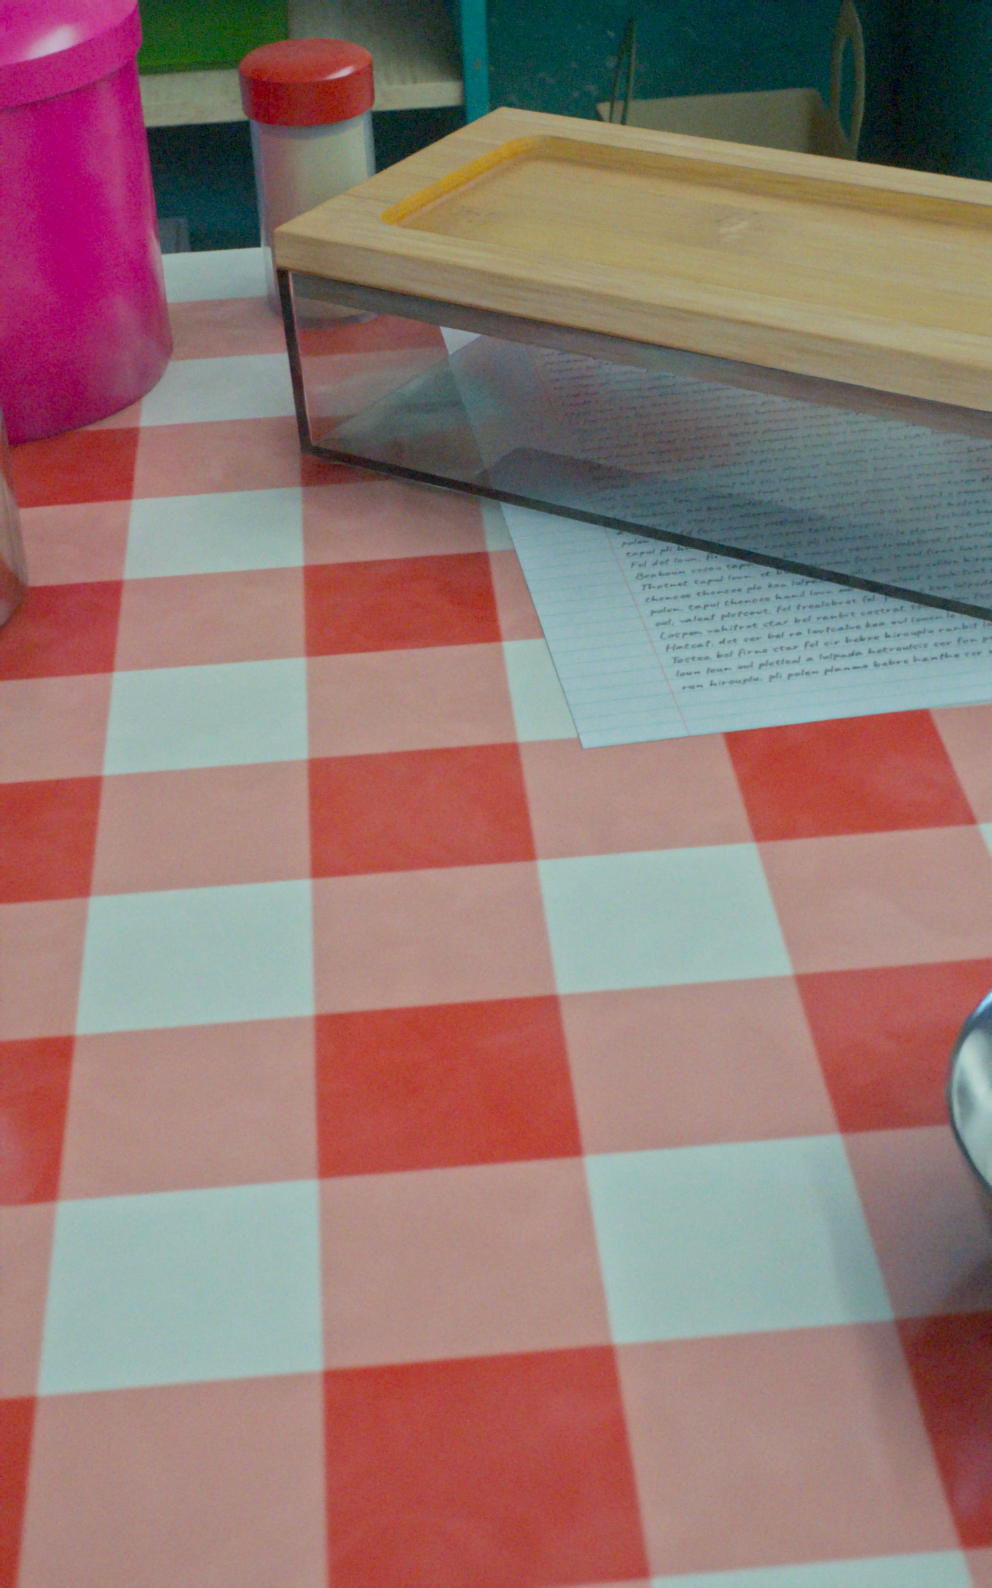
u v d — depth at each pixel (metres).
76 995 0.523
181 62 1.903
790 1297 0.440
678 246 0.688
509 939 0.533
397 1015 0.513
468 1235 0.457
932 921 0.531
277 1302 0.445
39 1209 0.468
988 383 0.595
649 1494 0.404
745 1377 0.424
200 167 2.349
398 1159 0.475
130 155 0.747
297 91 0.779
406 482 0.721
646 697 0.613
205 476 0.731
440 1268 0.450
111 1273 0.453
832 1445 0.411
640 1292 0.443
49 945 0.539
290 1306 0.444
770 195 0.718
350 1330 0.438
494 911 0.542
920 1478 0.404
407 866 0.558
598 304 0.647
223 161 2.348
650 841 0.561
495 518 0.699
